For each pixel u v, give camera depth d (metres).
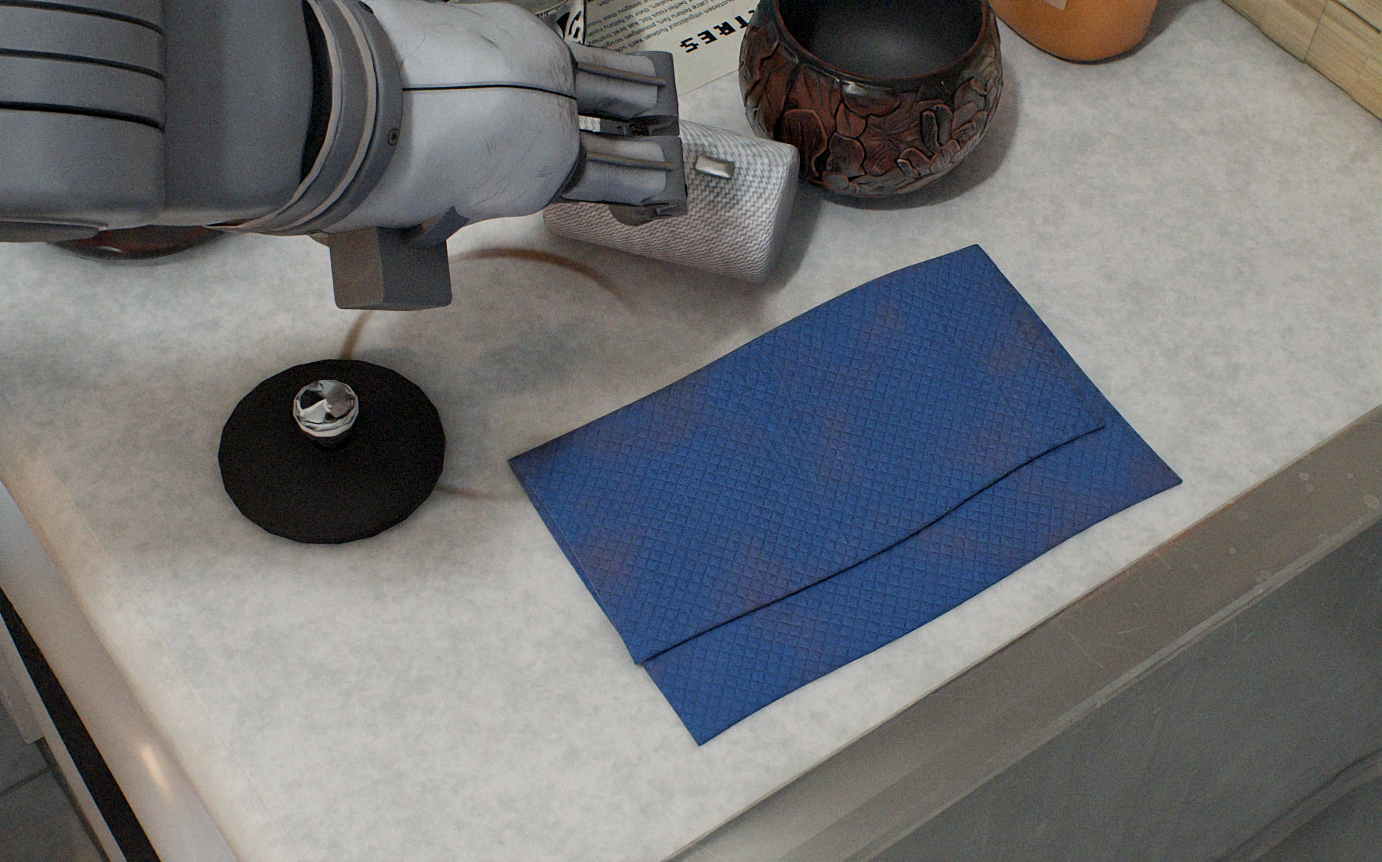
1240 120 0.714
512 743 0.551
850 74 0.630
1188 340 0.650
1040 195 0.686
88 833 1.493
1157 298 0.661
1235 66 0.730
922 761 0.551
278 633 0.568
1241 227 0.682
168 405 0.614
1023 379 0.631
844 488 0.602
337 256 0.476
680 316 0.646
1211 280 0.667
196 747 0.550
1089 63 0.728
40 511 0.595
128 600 0.573
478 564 0.585
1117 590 0.586
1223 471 0.619
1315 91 0.725
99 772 1.166
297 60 0.411
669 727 0.556
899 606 0.581
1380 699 0.776
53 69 0.349
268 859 0.531
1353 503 0.611
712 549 0.586
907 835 0.542
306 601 0.575
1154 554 0.595
